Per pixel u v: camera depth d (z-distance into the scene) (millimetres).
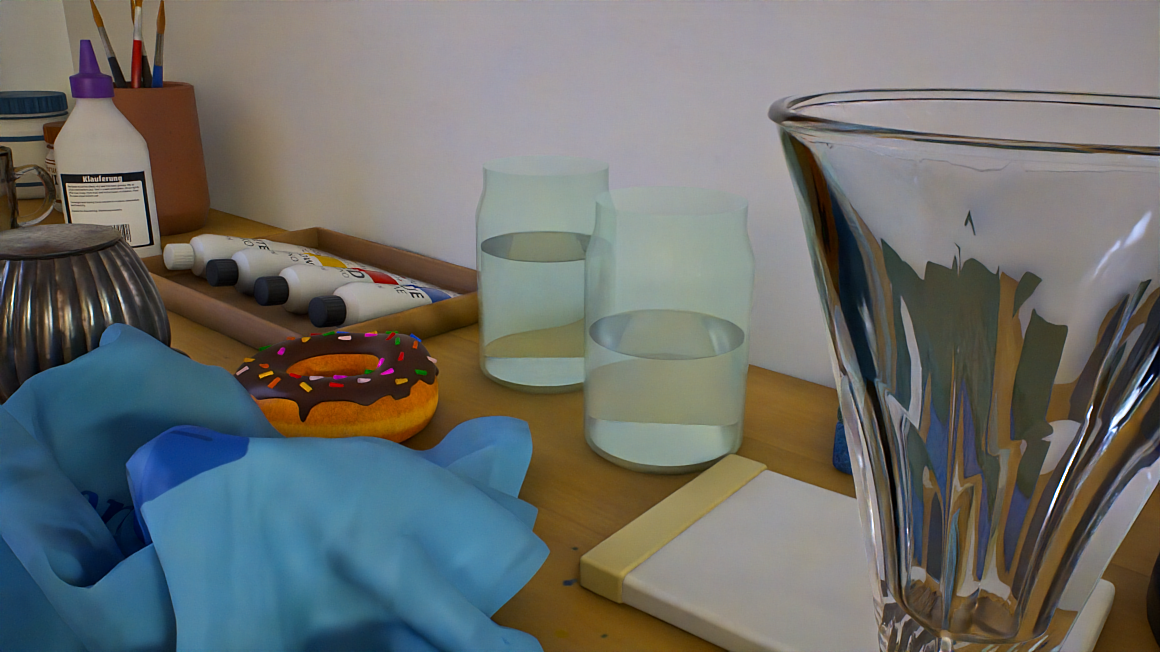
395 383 450
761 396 531
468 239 739
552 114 649
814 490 403
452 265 706
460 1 682
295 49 834
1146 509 416
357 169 816
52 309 427
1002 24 445
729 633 316
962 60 460
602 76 611
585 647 322
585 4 607
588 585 351
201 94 964
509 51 661
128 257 460
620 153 617
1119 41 415
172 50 983
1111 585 340
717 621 319
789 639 308
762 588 335
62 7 1134
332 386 440
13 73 1112
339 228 856
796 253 547
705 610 323
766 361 579
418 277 734
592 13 605
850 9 491
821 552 358
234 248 720
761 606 325
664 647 322
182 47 967
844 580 340
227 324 608
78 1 1103
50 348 427
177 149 857
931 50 469
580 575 353
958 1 455
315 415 436
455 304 626
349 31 777
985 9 448
